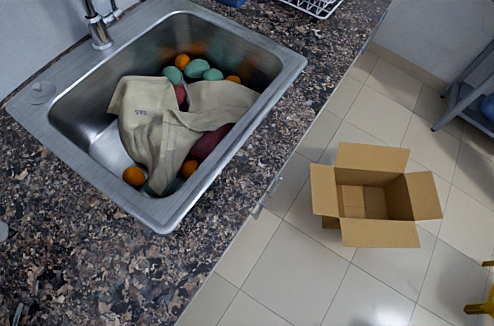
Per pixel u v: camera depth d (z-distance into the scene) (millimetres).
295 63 634
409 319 1179
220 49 734
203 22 692
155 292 390
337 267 1264
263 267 1232
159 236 427
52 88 526
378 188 1472
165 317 376
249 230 1303
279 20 709
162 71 750
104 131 692
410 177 1272
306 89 603
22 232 402
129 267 401
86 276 387
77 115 593
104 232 420
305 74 624
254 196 475
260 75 725
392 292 1232
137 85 654
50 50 560
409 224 1168
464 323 1181
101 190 447
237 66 747
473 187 1554
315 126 1628
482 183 1576
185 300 389
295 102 582
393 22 1733
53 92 524
